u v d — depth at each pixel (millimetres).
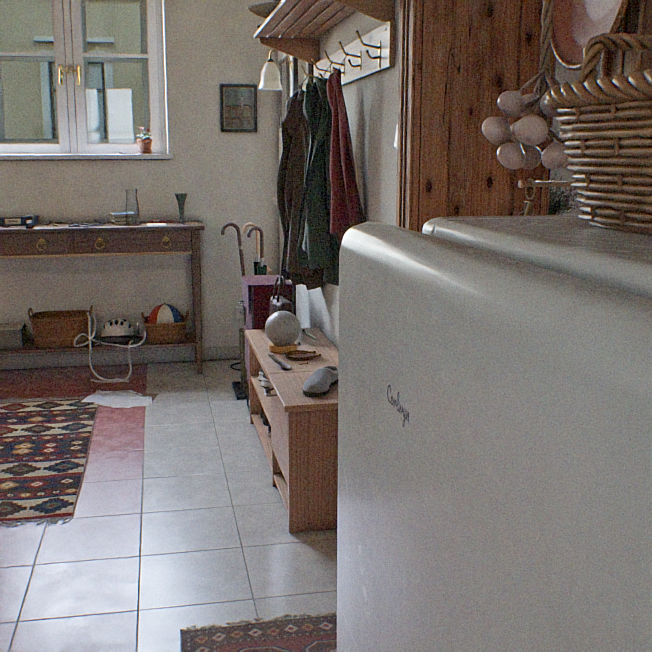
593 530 246
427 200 2342
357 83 2981
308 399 2743
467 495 350
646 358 223
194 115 4824
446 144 2319
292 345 3405
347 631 604
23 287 4827
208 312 5081
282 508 2975
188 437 3726
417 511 422
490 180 2378
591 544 248
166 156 4811
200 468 3355
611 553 236
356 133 3026
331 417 2723
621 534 231
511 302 309
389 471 472
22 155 4649
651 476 215
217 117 4853
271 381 2968
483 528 334
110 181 4804
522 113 1264
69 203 4783
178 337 4790
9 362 4891
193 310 5006
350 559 585
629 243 418
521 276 326
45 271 4834
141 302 4985
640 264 341
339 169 2903
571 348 260
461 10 2260
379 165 2732
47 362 4936
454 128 2325
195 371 4871
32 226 4414
